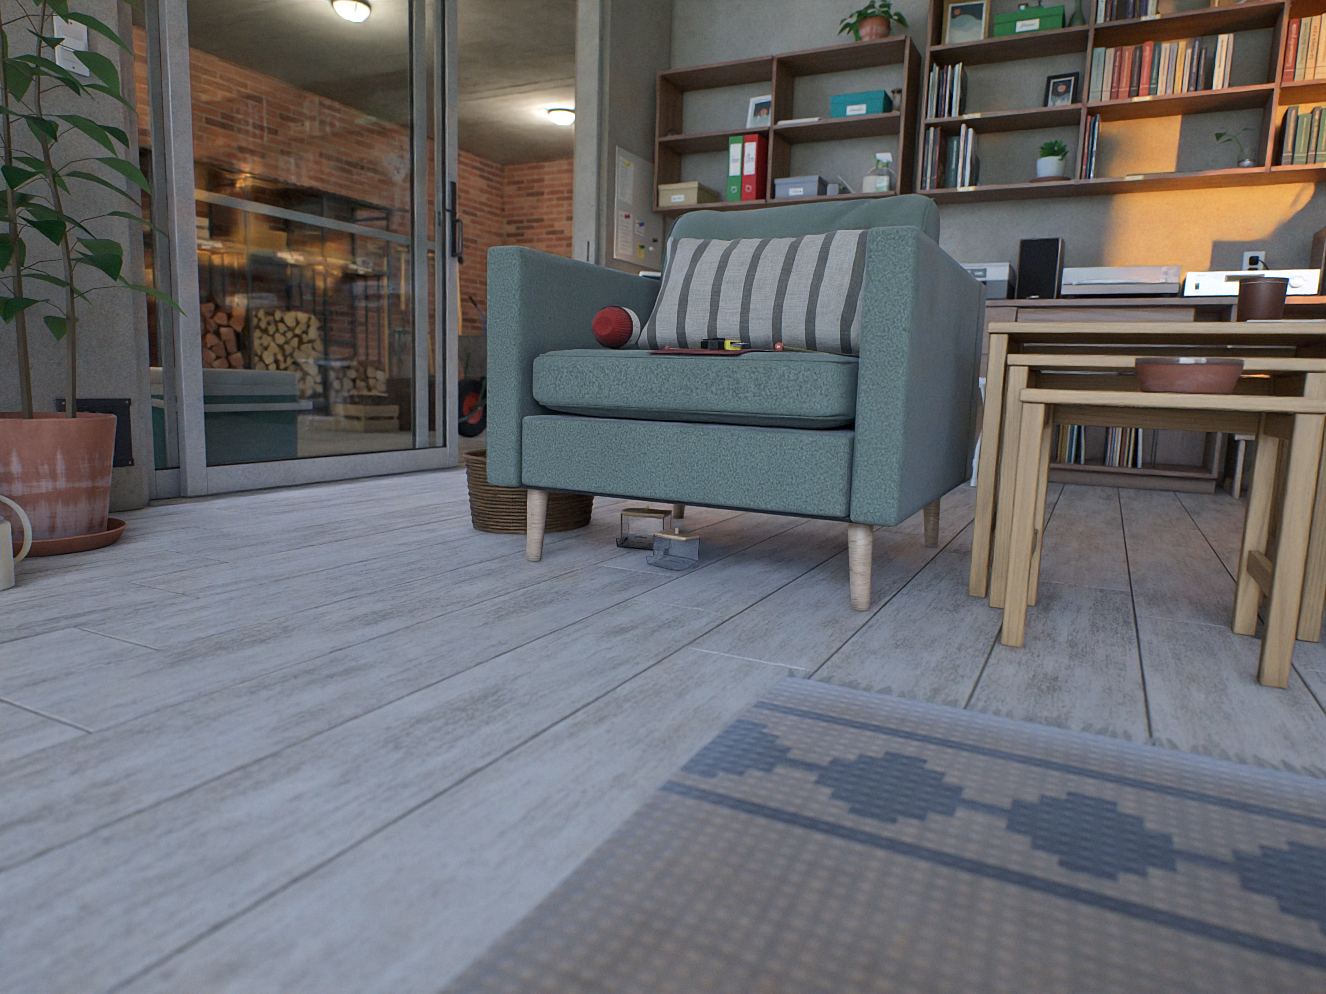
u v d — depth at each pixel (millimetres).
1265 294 1576
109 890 651
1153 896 674
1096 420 1519
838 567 1878
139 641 1232
